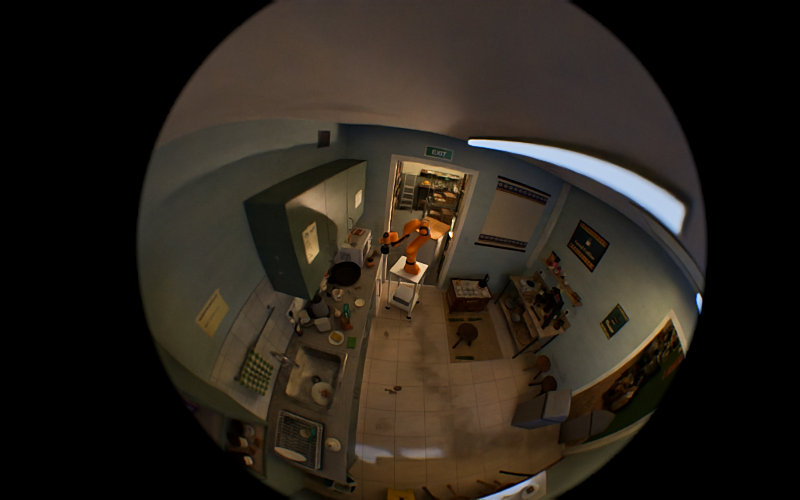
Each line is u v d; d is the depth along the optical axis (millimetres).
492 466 687
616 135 111
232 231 503
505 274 3006
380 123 1345
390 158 1907
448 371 1884
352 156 1860
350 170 1314
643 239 756
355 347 1179
